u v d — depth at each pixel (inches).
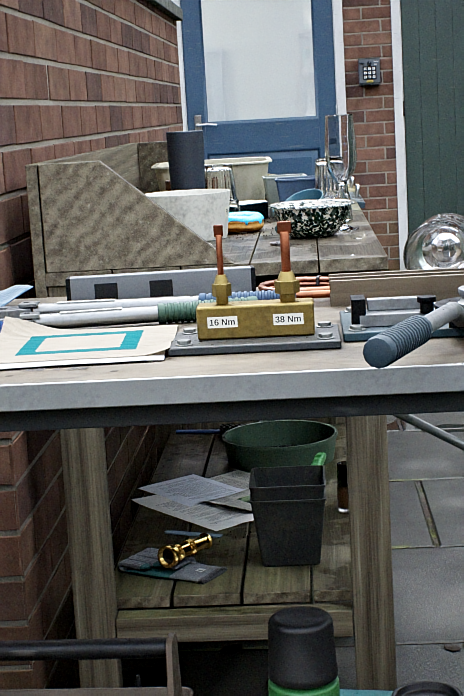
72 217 82.40
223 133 318.39
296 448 116.38
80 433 85.10
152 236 82.36
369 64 309.89
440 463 161.32
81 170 81.86
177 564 92.71
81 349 53.73
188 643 110.94
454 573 123.72
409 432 177.24
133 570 93.12
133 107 149.83
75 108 111.56
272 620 55.71
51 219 82.48
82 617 87.26
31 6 95.37
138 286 66.19
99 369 50.17
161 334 56.42
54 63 103.77
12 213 85.93
